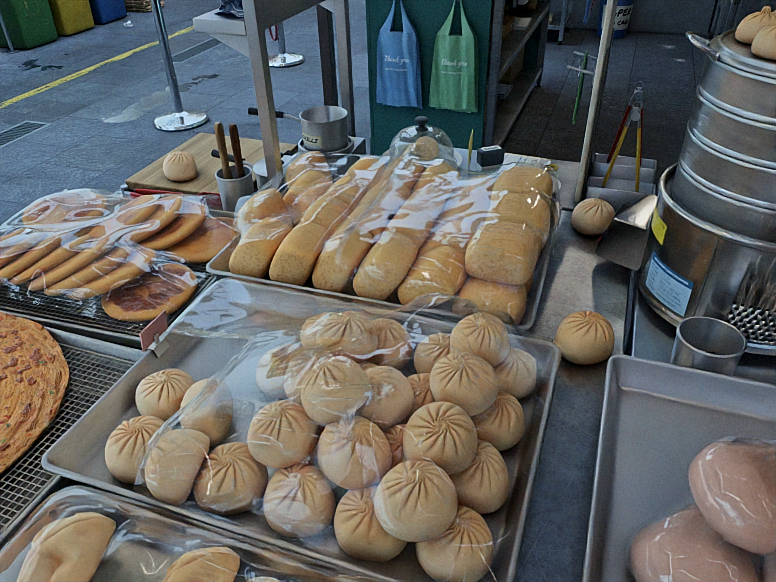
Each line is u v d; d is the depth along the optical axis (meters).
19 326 1.022
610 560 0.656
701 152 0.852
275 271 1.023
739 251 0.833
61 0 5.351
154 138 3.529
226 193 1.362
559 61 4.552
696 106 0.864
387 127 2.918
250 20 1.121
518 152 3.252
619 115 3.647
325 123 1.465
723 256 0.850
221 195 1.377
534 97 3.935
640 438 0.788
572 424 0.813
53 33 5.344
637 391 0.853
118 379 0.936
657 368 0.839
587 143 1.227
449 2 2.521
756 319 0.870
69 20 5.469
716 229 0.840
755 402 0.810
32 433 0.843
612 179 1.323
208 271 1.060
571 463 0.762
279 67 4.597
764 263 0.823
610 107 3.758
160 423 0.760
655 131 3.438
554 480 0.743
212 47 5.097
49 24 5.289
